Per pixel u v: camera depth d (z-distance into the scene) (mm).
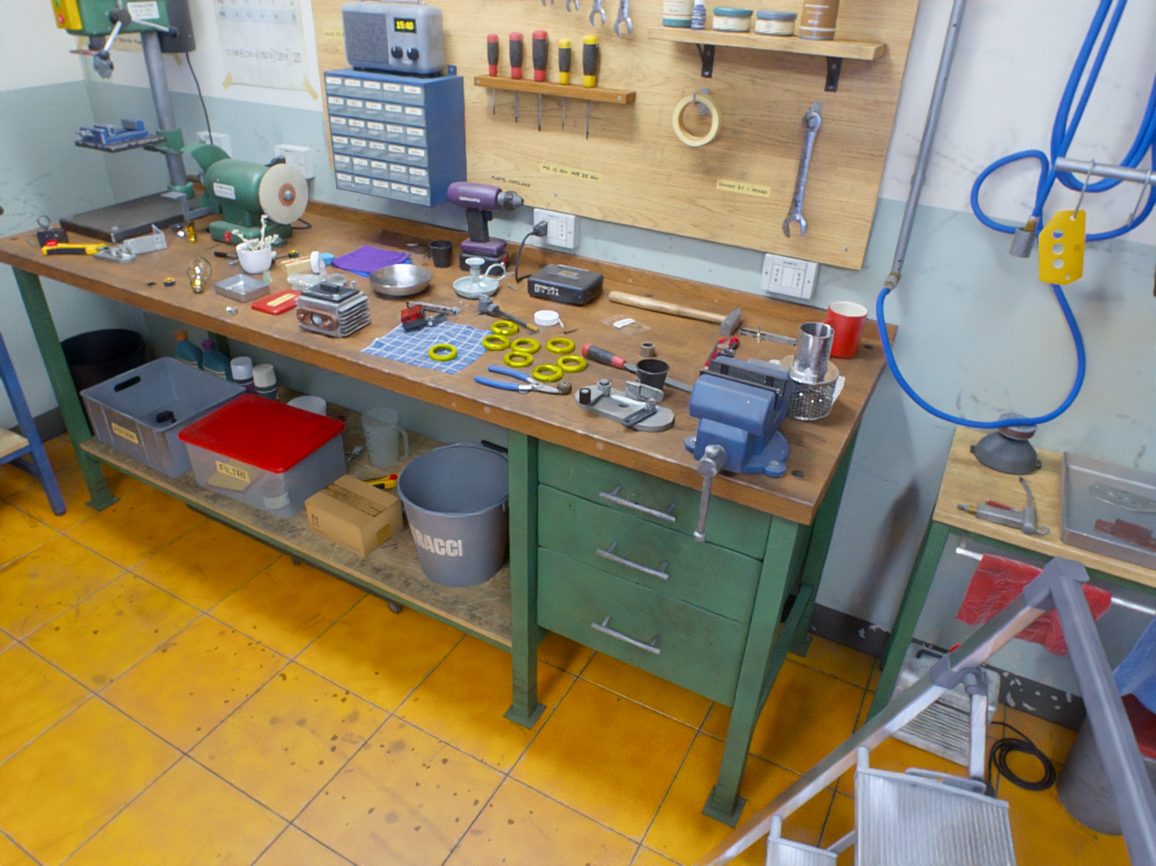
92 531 2463
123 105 2607
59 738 1818
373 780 1768
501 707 1955
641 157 1791
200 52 2332
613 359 1561
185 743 1826
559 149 1880
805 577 2029
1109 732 729
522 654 1806
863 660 2126
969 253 1577
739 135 1664
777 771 1825
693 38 1504
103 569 2318
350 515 2024
